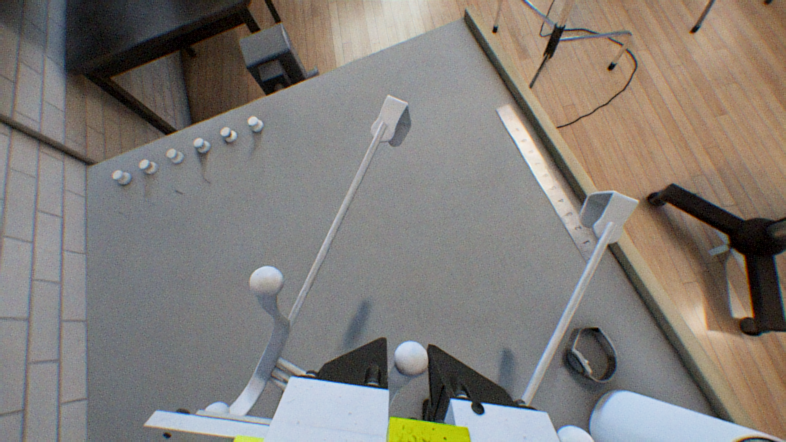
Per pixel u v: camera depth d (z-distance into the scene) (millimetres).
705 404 399
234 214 583
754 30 1551
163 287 556
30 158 906
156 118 1368
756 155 1364
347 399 123
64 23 1218
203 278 551
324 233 546
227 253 560
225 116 661
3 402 666
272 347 244
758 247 1118
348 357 159
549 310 458
